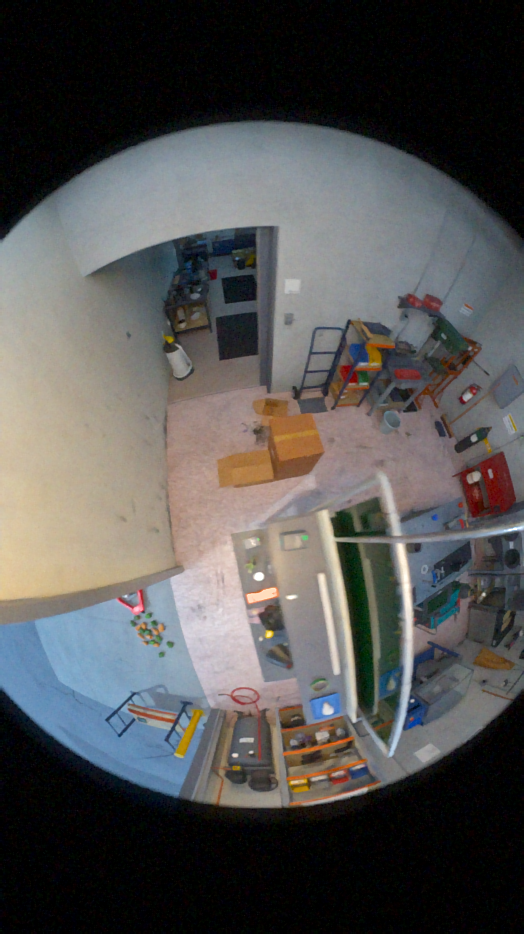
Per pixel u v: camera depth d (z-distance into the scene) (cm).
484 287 84.9
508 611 93.4
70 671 126.8
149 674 159.2
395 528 44.7
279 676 106.5
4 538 34.7
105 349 128.2
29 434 58.6
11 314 27.0
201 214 65.2
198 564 218.1
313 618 77.3
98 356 119.4
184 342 334.1
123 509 142.1
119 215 41.1
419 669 131.0
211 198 53.6
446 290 117.2
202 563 218.7
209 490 246.5
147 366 219.7
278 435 189.9
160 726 95.5
